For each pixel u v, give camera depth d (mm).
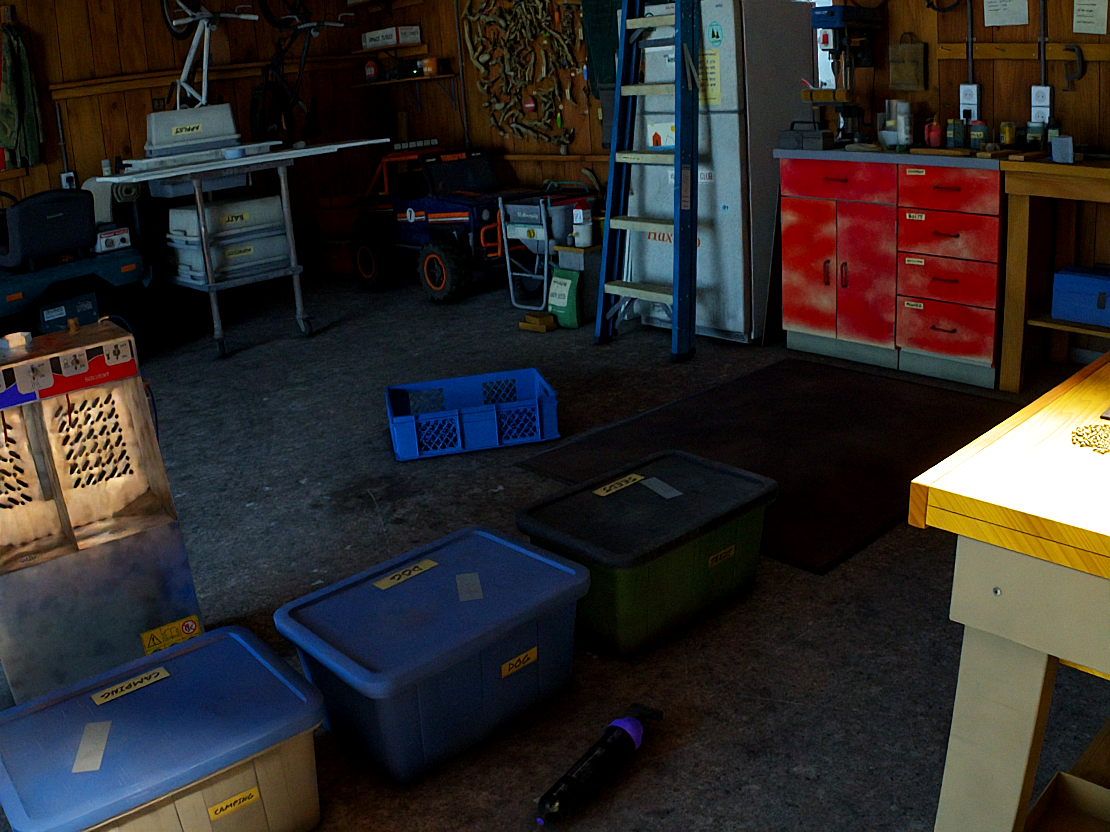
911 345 4031
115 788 1430
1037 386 3817
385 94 7569
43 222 4570
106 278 4824
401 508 3124
